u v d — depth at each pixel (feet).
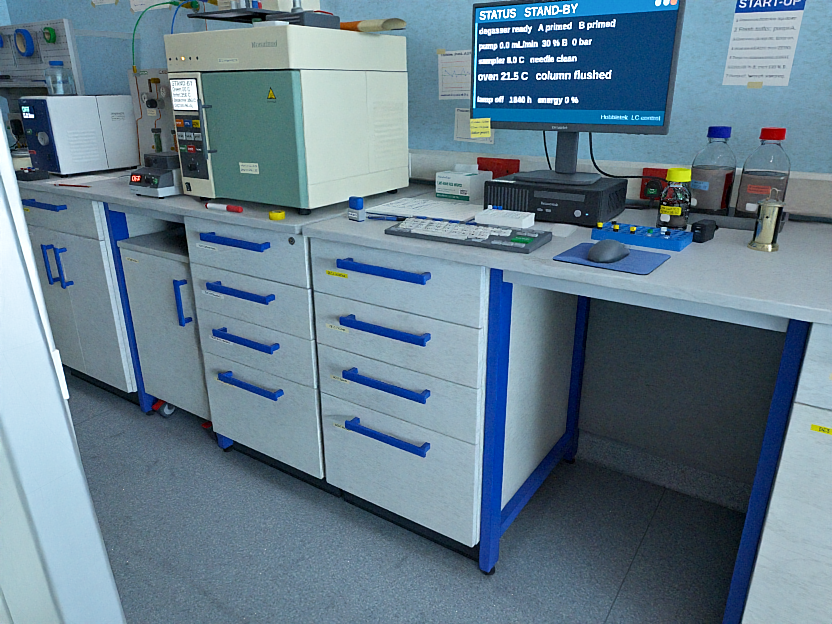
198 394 7.067
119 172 8.263
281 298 5.558
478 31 5.272
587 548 5.627
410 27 6.638
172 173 6.294
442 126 6.772
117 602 0.842
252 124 5.303
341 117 5.458
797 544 3.601
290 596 5.121
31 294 0.711
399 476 5.359
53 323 8.371
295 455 6.137
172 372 7.247
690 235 4.328
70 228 7.346
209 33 5.273
